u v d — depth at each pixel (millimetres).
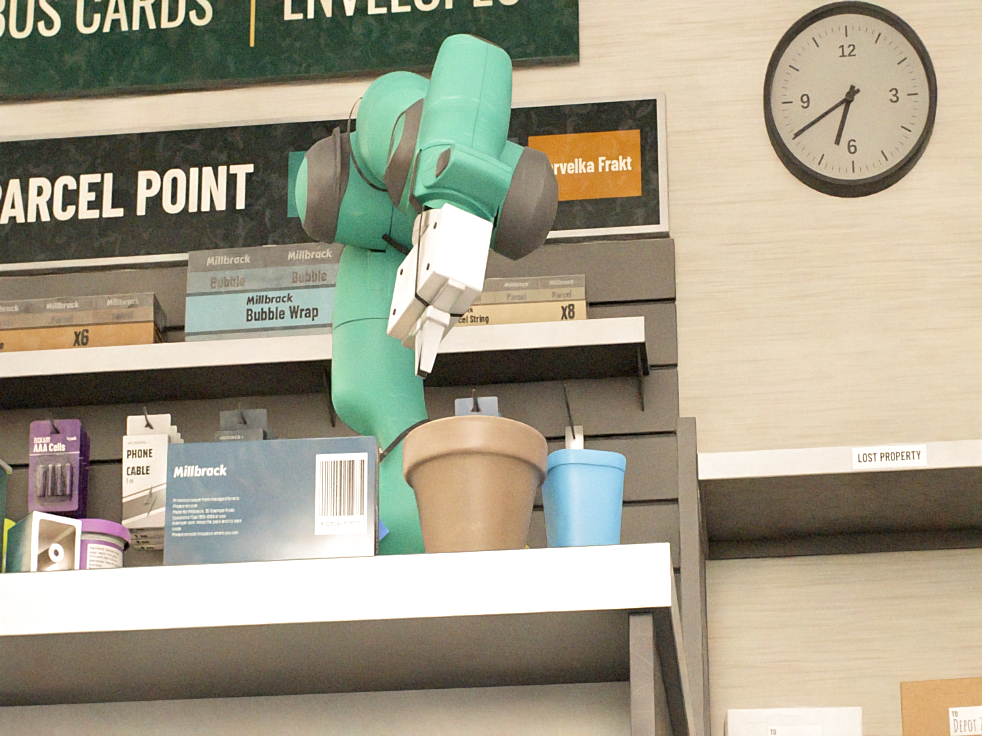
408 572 1744
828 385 4019
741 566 3949
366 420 2864
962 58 4158
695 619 3534
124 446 3937
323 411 4085
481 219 2311
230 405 4107
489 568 1738
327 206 2820
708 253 4110
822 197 4115
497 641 1797
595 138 4163
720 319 4074
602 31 4250
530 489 1837
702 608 3895
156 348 3968
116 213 4227
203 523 1904
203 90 4307
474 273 2288
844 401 4008
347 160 2819
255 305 3993
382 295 2881
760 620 3920
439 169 2327
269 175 4214
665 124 4156
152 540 3959
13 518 4094
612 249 4108
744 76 4195
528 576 1733
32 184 4261
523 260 4121
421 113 2435
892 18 4149
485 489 1808
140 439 3936
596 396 4037
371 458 1908
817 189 4112
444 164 2316
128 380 4036
